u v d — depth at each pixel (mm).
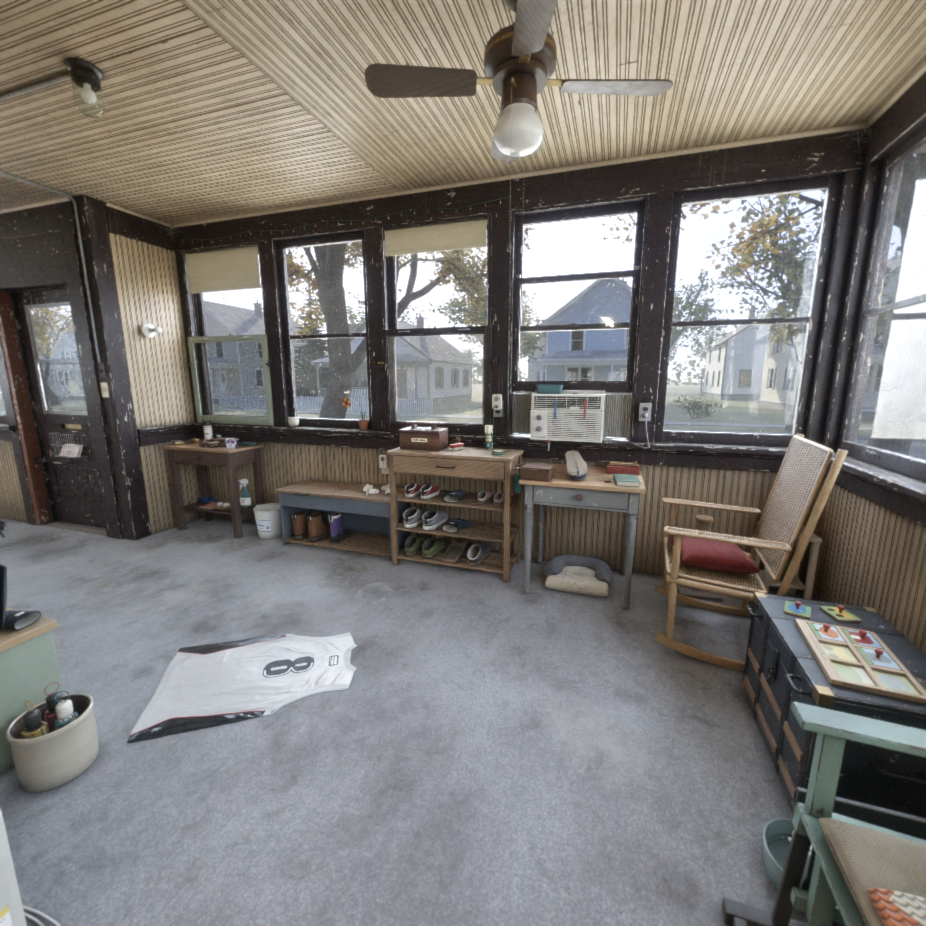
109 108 2136
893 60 1811
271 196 3162
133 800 1392
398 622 2412
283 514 3486
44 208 3280
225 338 3768
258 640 2236
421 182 2934
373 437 3459
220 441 3885
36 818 1335
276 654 2120
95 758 1537
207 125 2278
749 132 2342
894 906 700
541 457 3081
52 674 1599
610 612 2519
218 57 1794
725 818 1338
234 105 2110
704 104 2095
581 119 2219
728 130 2316
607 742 1617
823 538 2463
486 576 2976
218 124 2263
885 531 1918
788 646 1445
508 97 1486
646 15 1583
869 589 2007
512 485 3208
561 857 1228
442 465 2876
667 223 2608
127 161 2655
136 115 2193
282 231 3425
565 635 2292
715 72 1877
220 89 1995
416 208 3065
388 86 1523
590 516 3065
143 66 1843
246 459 3714
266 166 2716
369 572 3035
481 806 1374
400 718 1730
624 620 2435
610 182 2661
